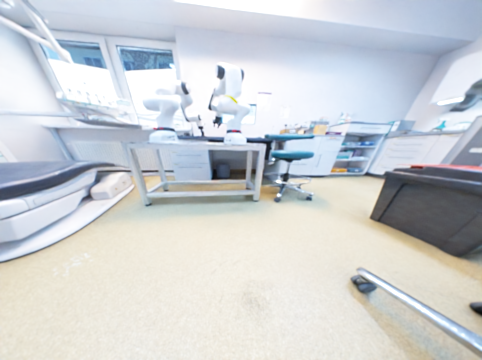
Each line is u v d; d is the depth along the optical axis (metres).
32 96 1.471
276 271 0.459
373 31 1.385
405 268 0.479
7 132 1.295
